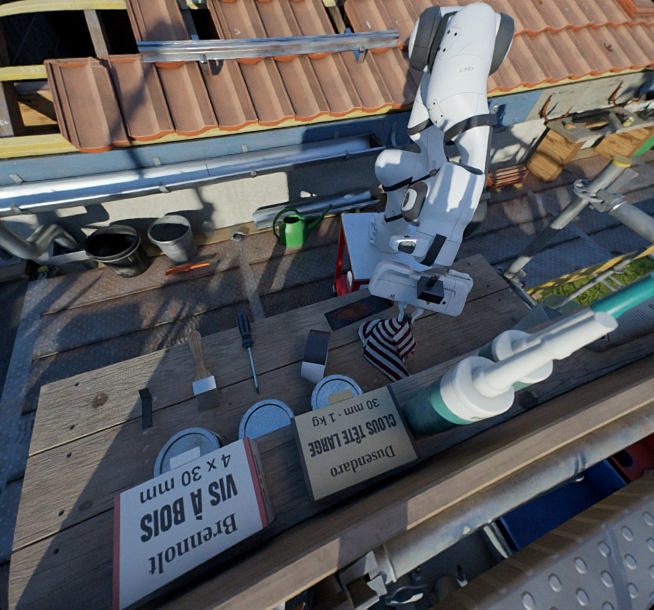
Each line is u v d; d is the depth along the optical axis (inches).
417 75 65.09
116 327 65.30
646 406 22.22
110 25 132.33
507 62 70.61
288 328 30.12
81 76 50.16
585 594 15.70
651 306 15.73
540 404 17.26
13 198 50.63
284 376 27.25
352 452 12.82
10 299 68.07
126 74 52.25
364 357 28.73
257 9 60.02
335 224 88.08
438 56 21.72
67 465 22.62
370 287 22.37
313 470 12.36
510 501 18.11
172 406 25.26
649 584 15.99
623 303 6.62
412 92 62.28
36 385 57.66
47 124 57.56
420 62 25.06
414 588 26.65
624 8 83.00
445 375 10.23
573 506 34.20
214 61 56.47
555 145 99.63
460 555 31.14
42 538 20.43
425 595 29.36
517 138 101.61
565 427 10.13
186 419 24.72
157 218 75.40
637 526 17.47
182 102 52.67
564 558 16.46
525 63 72.36
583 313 7.47
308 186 84.84
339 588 14.96
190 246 74.38
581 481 35.66
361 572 15.88
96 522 20.84
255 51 53.16
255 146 58.86
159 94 51.58
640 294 6.32
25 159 47.86
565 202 99.98
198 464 12.29
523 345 9.22
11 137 48.27
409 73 64.00
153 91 51.43
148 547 10.82
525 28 72.88
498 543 29.18
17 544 20.10
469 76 20.46
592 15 80.62
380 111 63.35
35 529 20.56
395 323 25.23
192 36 54.11
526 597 15.50
